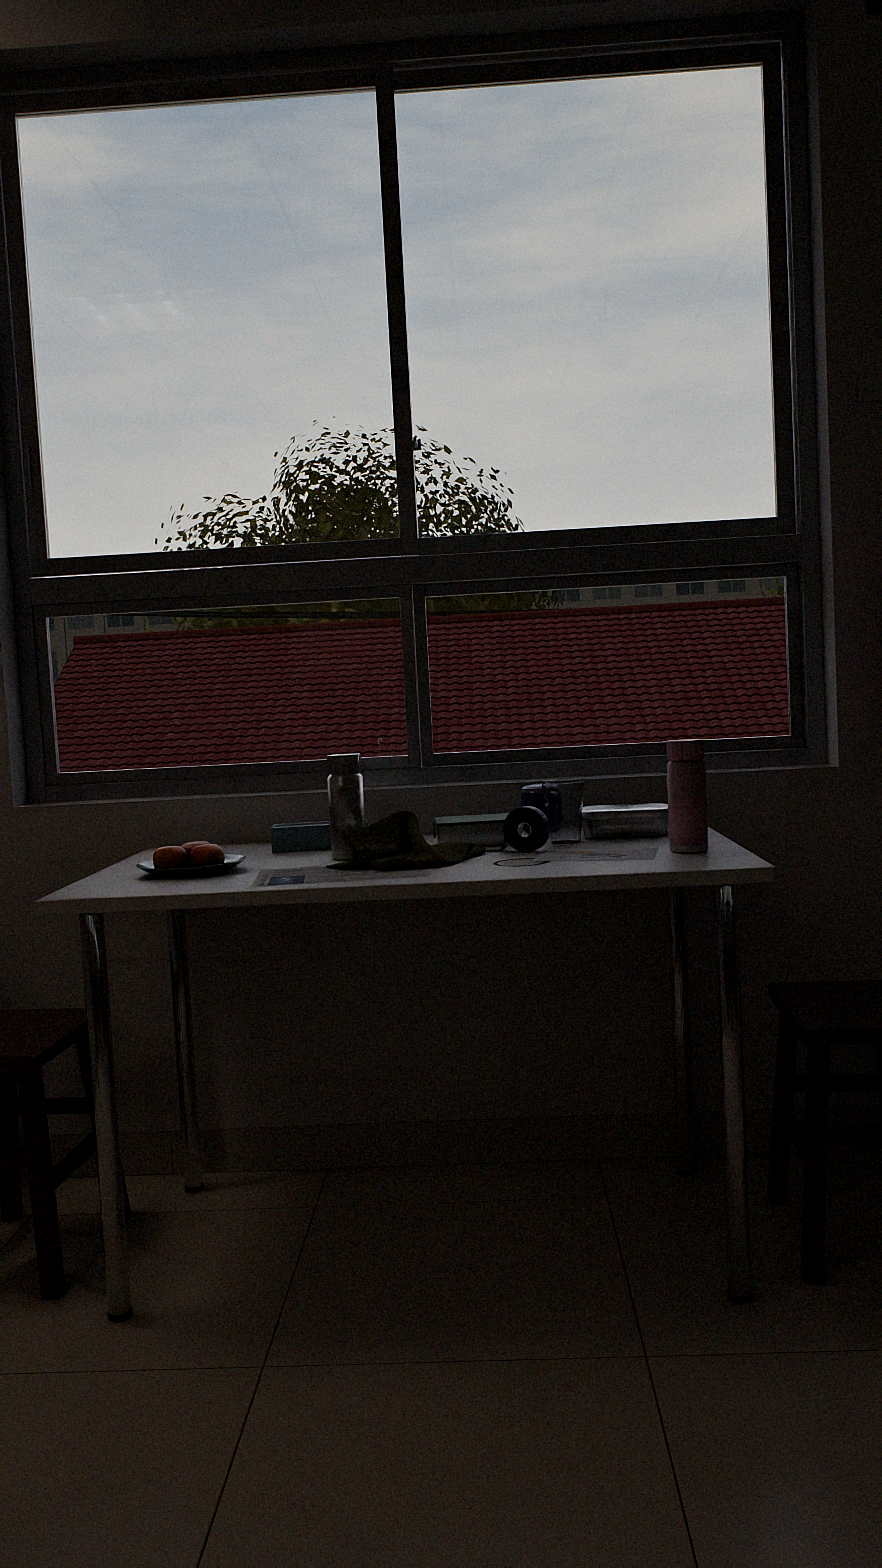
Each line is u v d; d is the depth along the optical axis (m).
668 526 2.710
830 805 2.615
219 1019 2.705
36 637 2.764
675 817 2.140
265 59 2.645
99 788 2.772
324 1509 1.573
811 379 2.642
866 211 2.527
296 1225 2.433
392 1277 2.193
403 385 2.690
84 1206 2.582
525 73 2.656
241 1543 1.517
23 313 2.715
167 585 2.733
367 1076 2.700
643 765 2.716
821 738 2.695
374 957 2.681
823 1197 2.085
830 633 2.621
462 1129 2.698
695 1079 2.669
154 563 2.741
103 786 2.771
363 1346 1.964
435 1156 2.704
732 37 2.610
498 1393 1.813
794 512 2.696
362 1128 2.707
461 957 2.672
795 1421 1.706
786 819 2.621
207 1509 1.585
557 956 2.663
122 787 2.770
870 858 2.619
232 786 2.759
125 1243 2.091
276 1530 1.538
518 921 2.661
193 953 2.697
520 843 2.269
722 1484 1.581
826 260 2.537
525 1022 2.676
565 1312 2.038
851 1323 1.956
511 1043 2.681
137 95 2.671
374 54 2.634
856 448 2.561
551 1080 2.683
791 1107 2.375
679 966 2.543
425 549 2.737
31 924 2.709
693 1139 2.573
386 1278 2.190
